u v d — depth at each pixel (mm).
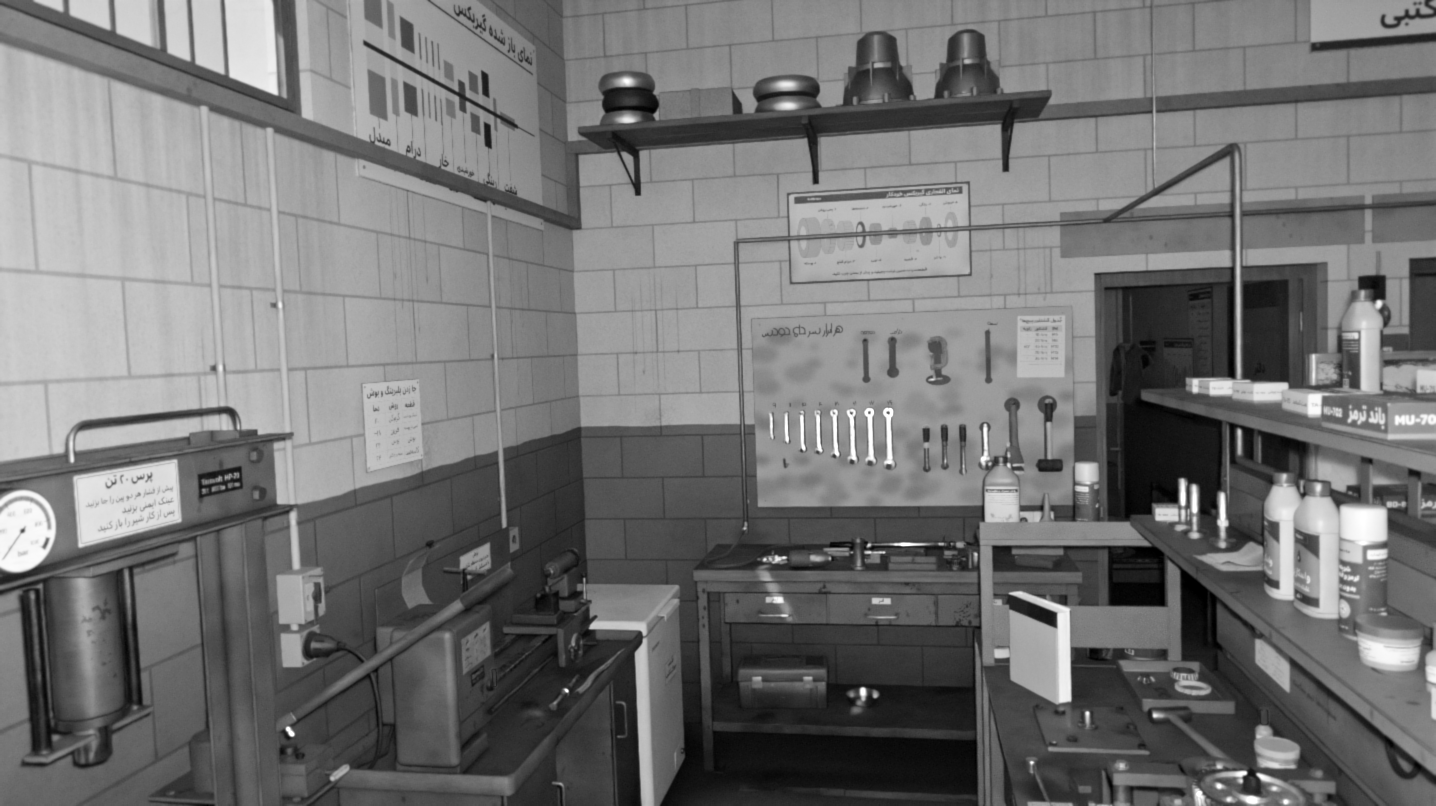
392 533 2999
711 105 4147
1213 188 4195
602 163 4664
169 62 2170
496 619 3520
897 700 4359
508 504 3878
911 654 4549
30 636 1370
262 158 2430
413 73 3185
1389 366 3897
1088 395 4339
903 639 4551
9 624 1713
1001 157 4341
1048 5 4267
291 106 2605
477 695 2557
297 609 2434
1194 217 4182
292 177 2549
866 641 4582
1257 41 4129
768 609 4109
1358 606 1546
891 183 4433
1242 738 2246
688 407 4664
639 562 4755
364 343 2870
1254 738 2244
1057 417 4325
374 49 2950
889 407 4453
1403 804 1650
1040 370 4325
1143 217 4215
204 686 2183
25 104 1770
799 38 4465
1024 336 4328
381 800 2479
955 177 4382
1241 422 1887
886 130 4375
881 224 4446
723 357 4619
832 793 3962
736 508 4653
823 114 4032
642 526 4741
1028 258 4348
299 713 1889
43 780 1771
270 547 2423
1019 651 2640
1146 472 7690
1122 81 4233
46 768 1778
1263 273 4277
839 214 4476
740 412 4581
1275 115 4135
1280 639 1607
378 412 2916
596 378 4736
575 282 4725
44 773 1774
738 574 4107
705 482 4672
